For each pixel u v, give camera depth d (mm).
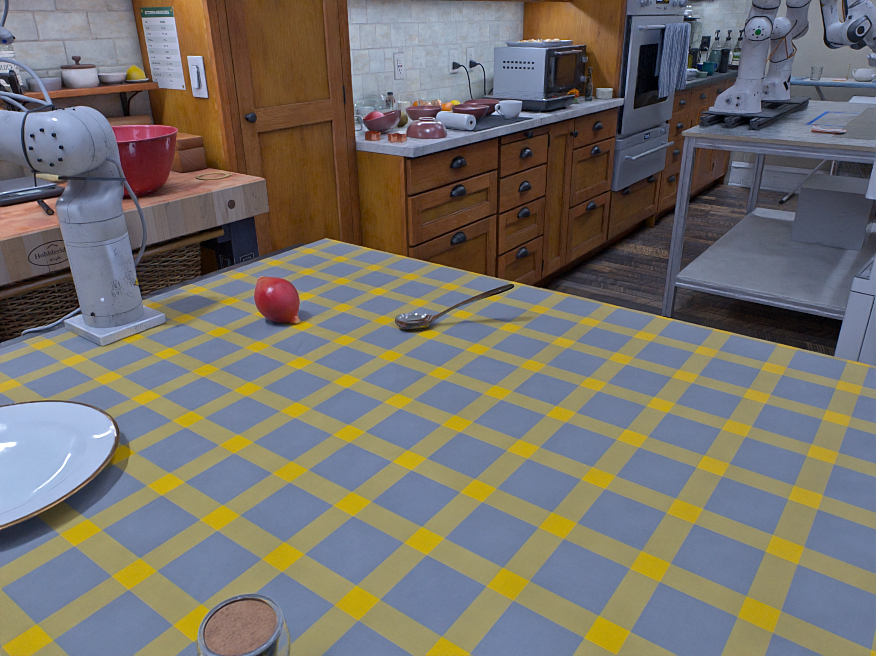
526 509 705
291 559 644
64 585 618
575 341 1066
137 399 919
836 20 2950
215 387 947
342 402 906
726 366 985
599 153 3642
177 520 696
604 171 3764
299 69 2225
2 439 822
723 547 652
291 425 856
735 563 633
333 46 2306
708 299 3475
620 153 3805
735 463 773
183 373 985
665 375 963
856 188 3431
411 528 681
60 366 1010
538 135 3091
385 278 1334
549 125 3131
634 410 879
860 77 4706
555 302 1212
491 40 3653
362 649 551
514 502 716
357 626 572
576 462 778
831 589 603
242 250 1975
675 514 695
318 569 632
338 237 2555
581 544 658
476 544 659
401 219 2497
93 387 951
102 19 2044
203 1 1910
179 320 1159
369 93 3017
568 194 3454
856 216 3374
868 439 813
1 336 1598
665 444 809
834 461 774
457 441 819
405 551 652
